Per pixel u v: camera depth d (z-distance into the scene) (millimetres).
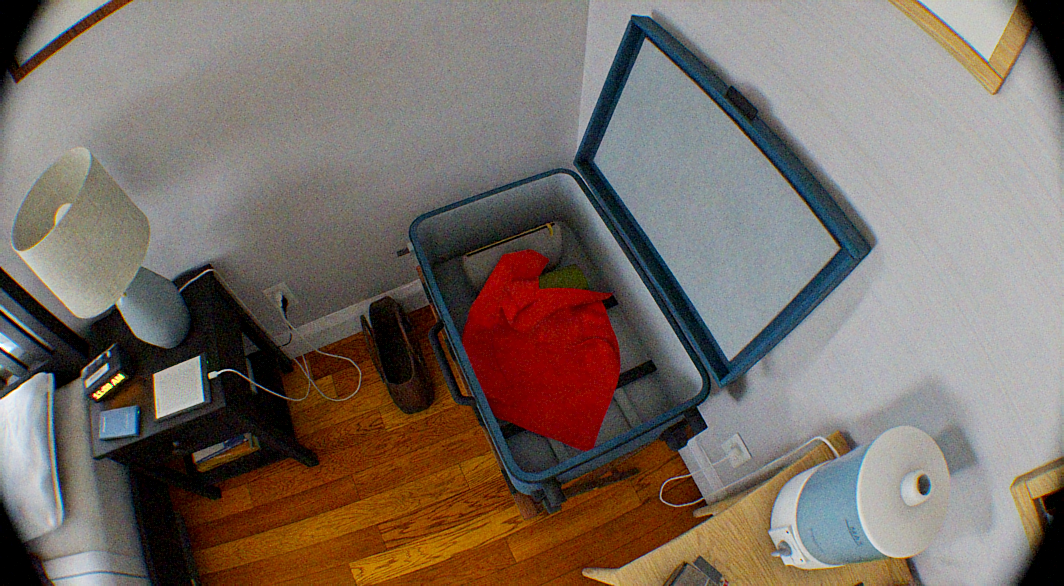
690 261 829
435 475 1381
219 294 1099
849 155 538
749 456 1040
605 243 997
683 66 736
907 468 421
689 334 834
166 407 858
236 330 1142
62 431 846
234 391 989
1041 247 300
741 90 684
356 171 1096
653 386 970
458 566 1248
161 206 878
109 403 859
